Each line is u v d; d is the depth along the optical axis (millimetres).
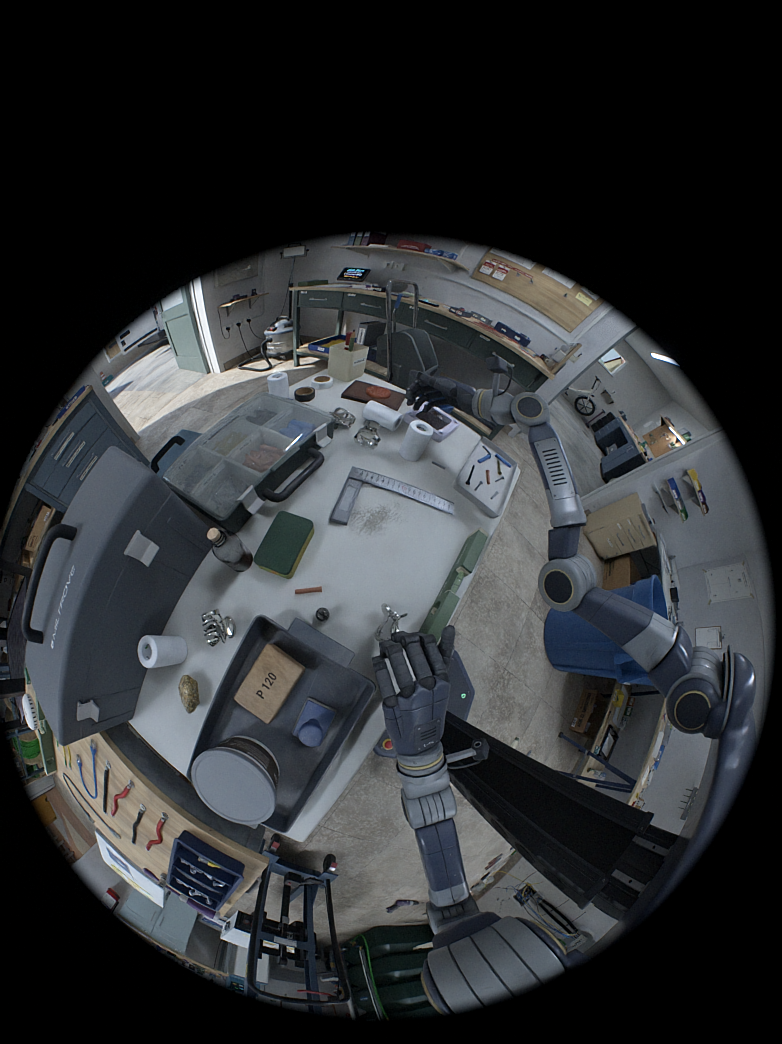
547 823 223
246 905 682
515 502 1341
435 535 367
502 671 1211
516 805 299
